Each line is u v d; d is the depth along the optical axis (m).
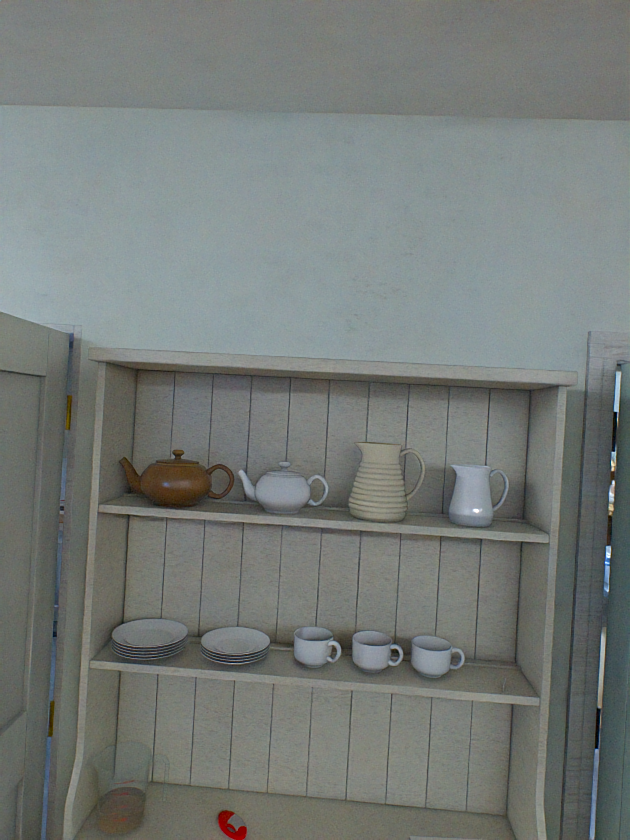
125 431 1.399
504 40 1.146
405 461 1.409
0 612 1.258
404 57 1.217
